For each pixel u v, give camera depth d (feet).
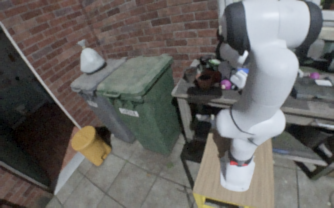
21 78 9.829
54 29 3.873
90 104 4.643
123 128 5.124
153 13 3.764
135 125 4.122
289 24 0.652
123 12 4.116
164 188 4.119
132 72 3.360
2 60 8.228
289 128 3.539
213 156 2.417
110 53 5.794
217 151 2.471
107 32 5.019
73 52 4.706
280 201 2.954
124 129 5.182
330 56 2.241
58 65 4.283
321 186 2.813
